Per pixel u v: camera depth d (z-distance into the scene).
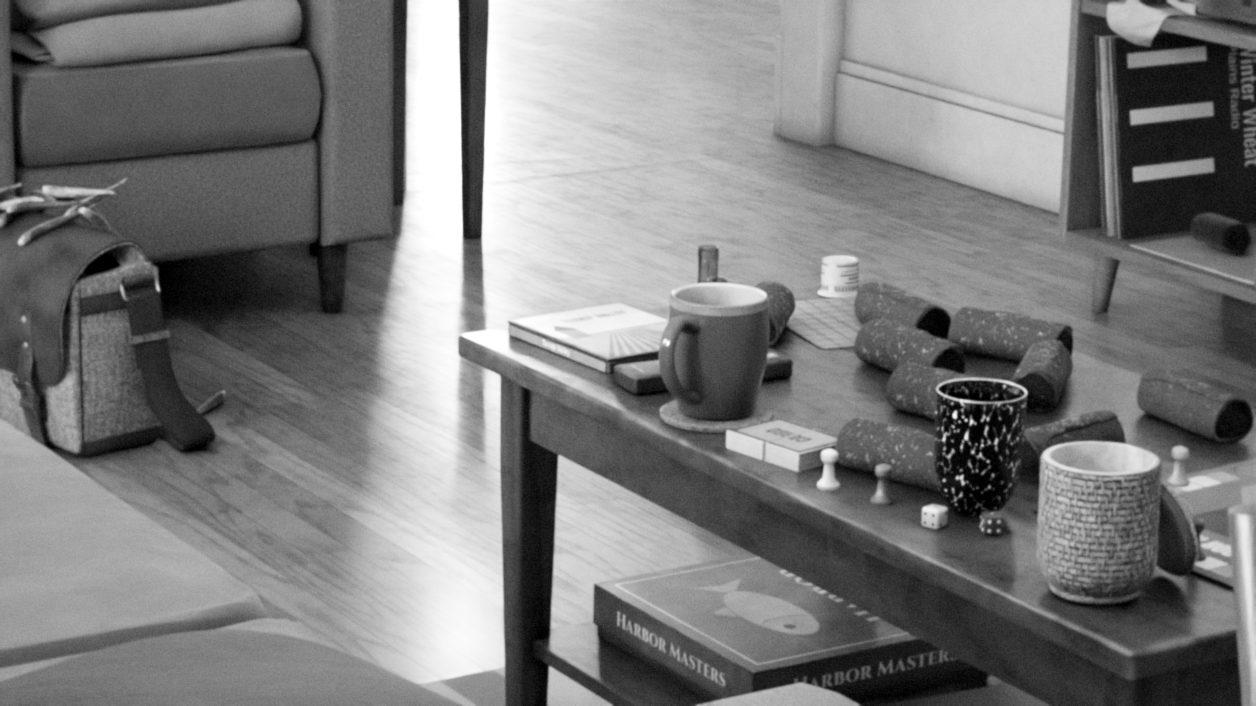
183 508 4.047
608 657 3.089
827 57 6.323
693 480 2.815
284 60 4.811
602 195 5.883
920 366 2.843
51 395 4.240
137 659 2.029
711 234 5.591
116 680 1.973
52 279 4.190
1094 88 5.040
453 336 4.889
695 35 7.626
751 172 6.106
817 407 2.858
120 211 4.736
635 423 2.814
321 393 4.570
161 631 2.422
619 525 4.013
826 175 6.092
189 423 4.260
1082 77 5.021
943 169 6.080
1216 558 2.461
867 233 5.621
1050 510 2.353
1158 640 2.291
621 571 3.843
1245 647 1.235
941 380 2.812
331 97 4.861
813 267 5.367
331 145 4.880
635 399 2.872
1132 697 2.320
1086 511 2.330
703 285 2.827
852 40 6.312
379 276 5.251
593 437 2.957
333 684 1.966
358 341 4.850
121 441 4.274
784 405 2.862
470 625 3.651
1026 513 2.571
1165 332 4.992
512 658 3.140
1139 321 5.056
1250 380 4.729
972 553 2.472
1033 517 2.562
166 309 5.016
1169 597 2.381
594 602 3.137
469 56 5.431
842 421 2.816
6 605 2.426
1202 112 5.094
